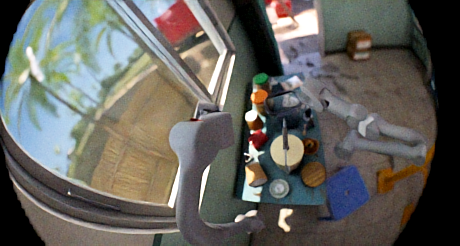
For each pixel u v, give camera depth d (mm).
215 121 235
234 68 892
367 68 1045
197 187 175
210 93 645
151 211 307
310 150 524
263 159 660
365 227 329
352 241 330
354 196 419
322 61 1587
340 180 539
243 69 1087
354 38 1003
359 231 349
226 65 863
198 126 177
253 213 494
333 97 336
